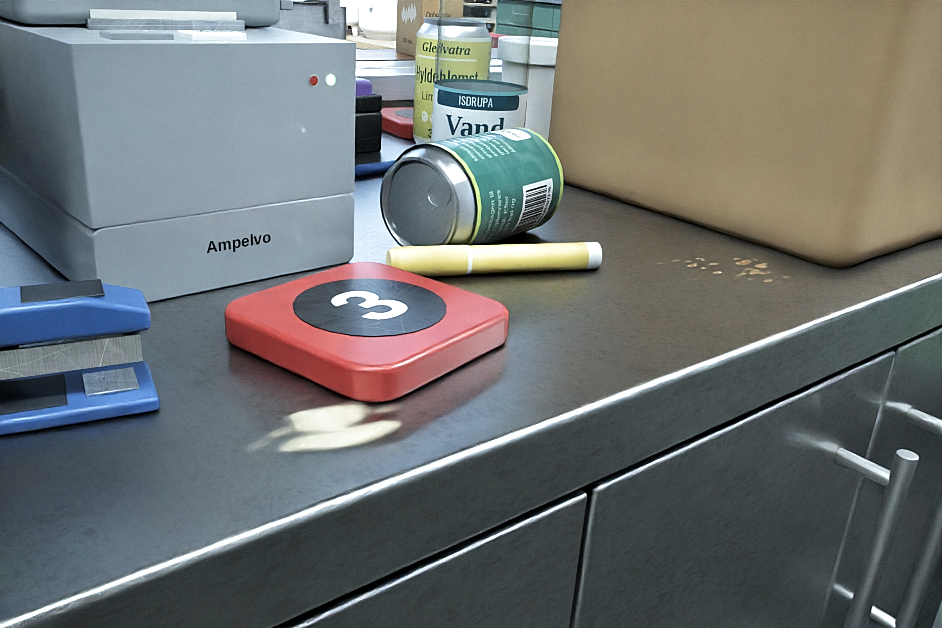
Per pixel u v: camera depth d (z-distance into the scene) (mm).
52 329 283
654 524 398
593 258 476
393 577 297
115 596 222
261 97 402
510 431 309
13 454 274
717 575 463
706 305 444
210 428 297
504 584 337
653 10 582
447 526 299
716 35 547
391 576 297
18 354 284
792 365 429
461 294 391
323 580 269
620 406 343
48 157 394
